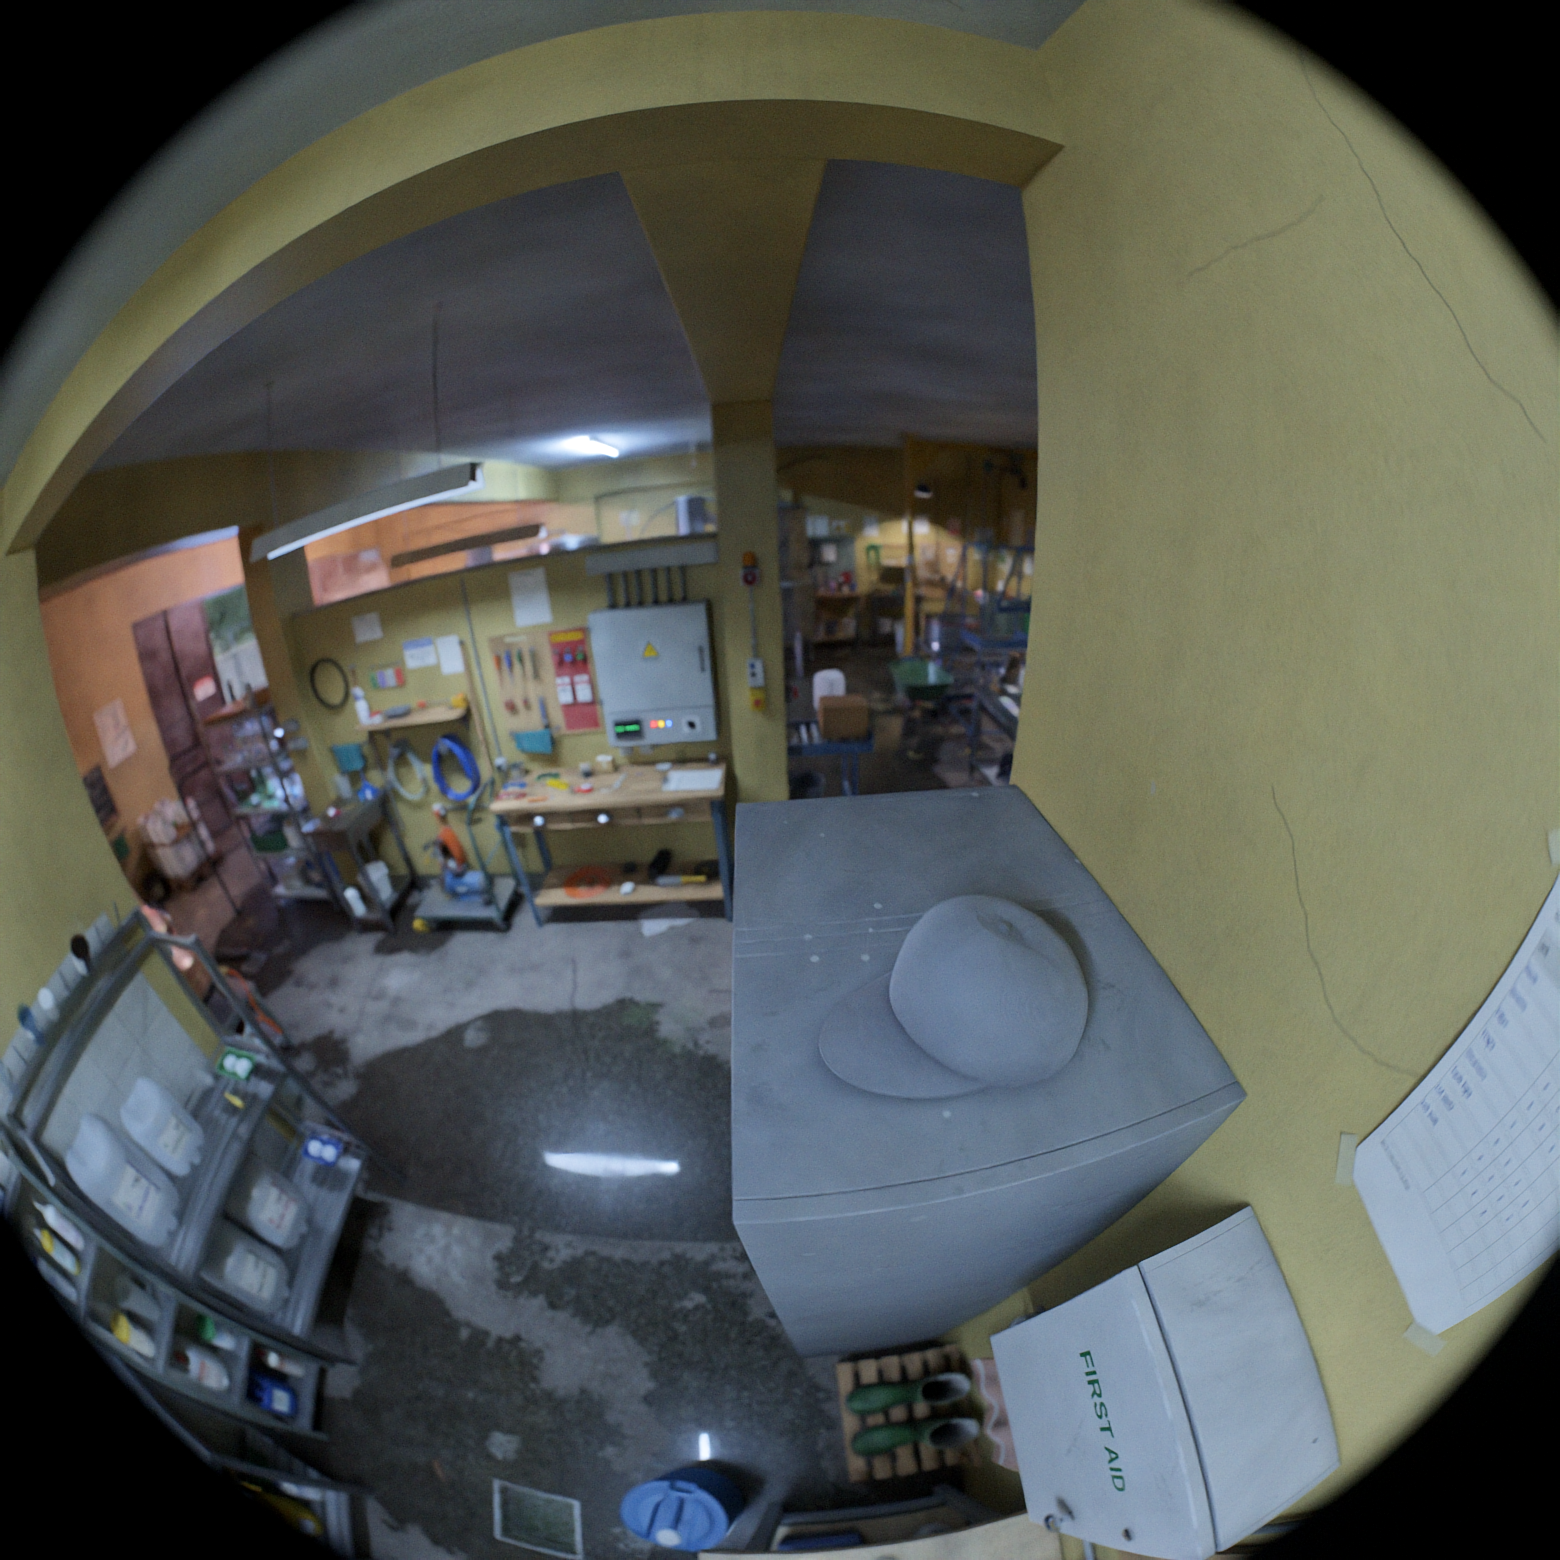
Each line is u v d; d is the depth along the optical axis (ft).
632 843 11.137
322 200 0.740
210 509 5.173
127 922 2.648
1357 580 0.743
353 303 3.111
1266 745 1.134
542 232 3.194
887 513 26.527
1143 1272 0.879
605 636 8.593
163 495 3.930
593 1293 4.354
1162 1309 0.751
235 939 8.970
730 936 10.135
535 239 3.294
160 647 10.282
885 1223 1.080
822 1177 1.113
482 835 10.792
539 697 9.470
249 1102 3.375
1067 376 1.707
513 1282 4.283
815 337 7.846
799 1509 1.951
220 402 3.416
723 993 8.883
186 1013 3.308
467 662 9.049
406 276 3.090
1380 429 0.529
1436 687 0.572
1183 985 1.480
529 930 10.234
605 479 24.236
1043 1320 1.204
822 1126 1.243
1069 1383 0.903
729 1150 6.316
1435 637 0.553
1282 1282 0.649
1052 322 1.666
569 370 8.225
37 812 1.525
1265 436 0.891
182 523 4.574
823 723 11.715
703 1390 3.366
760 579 8.490
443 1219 4.843
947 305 5.981
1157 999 1.475
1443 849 0.569
